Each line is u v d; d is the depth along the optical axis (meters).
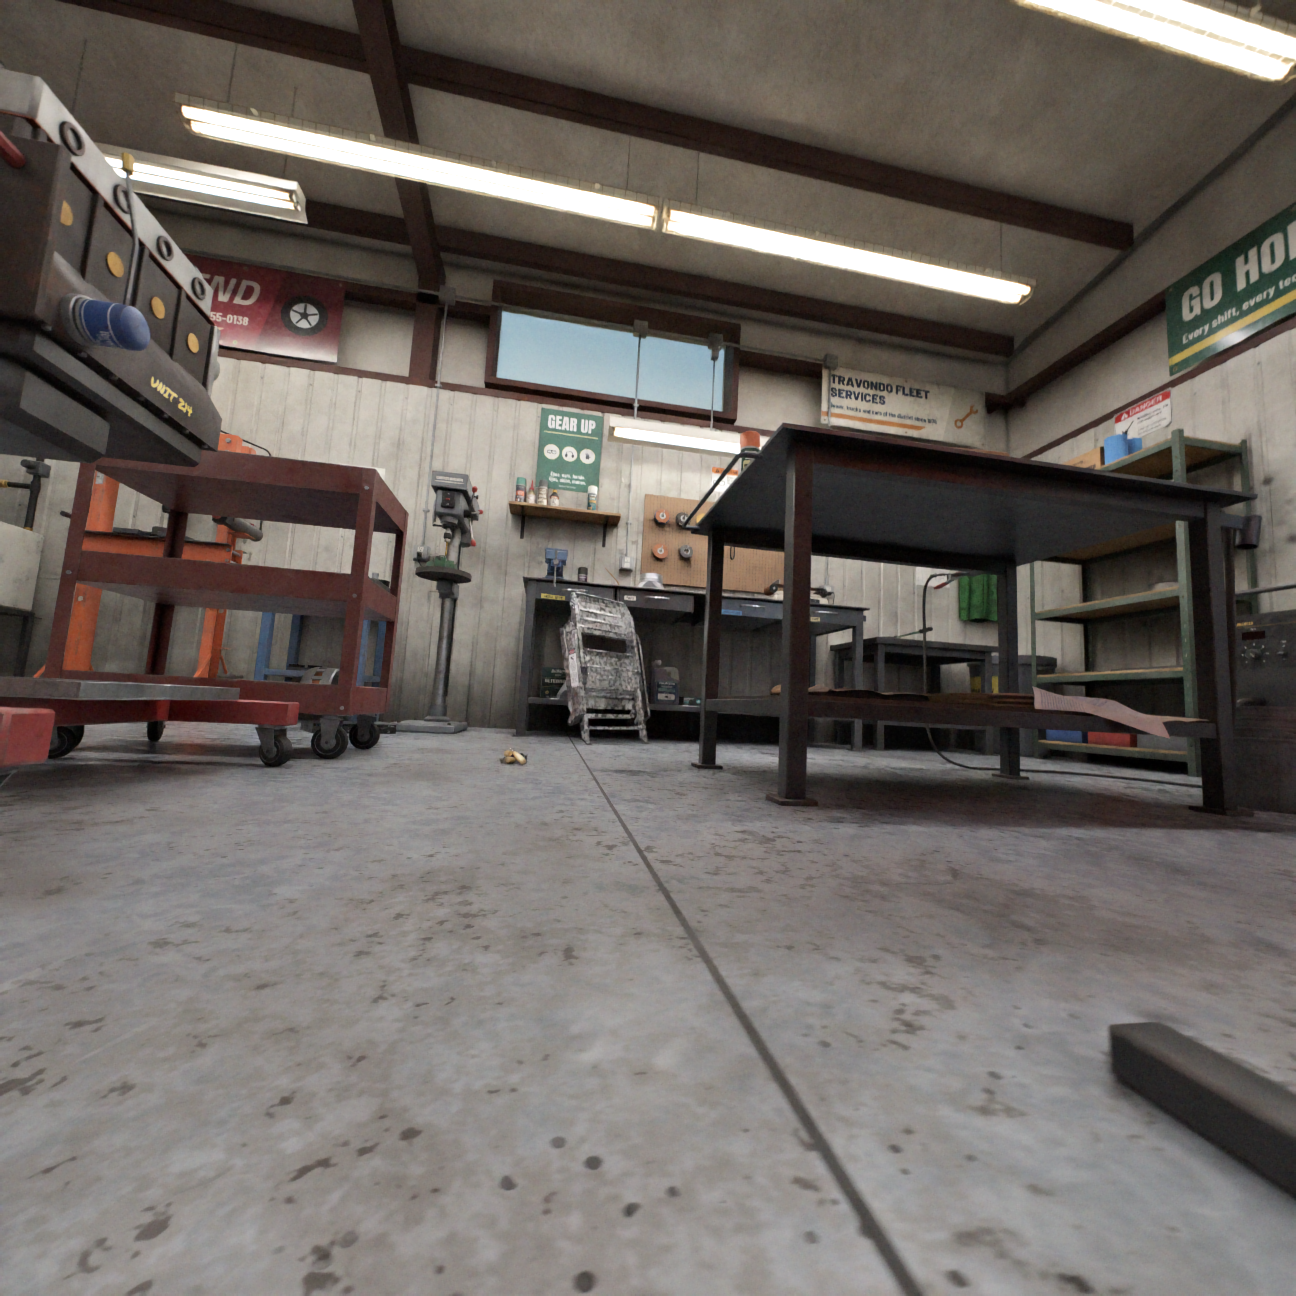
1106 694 3.759
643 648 4.017
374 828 0.837
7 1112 0.260
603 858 0.741
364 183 3.659
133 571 1.558
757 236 3.275
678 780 1.581
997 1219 0.232
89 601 3.050
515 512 3.897
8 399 0.850
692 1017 0.371
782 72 3.026
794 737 1.284
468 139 3.383
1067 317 4.469
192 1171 0.234
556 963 0.437
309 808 0.952
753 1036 0.352
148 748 1.660
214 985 0.379
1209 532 1.566
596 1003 0.382
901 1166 0.257
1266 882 0.802
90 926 0.458
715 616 2.013
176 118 3.317
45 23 2.914
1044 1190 0.248
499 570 3.885
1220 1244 0.226
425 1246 0.207
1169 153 3.353
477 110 3.242
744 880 0.678
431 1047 0.325
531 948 0.461
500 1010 0.367
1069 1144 0.276
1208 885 0.769
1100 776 2.464
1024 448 4.787
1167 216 3.756
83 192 0.953
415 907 0.536
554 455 4.035
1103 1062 0.345
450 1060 0.314
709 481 4.236
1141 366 3.857
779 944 0.496
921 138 3.323
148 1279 0.191
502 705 3.801
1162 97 3.087
